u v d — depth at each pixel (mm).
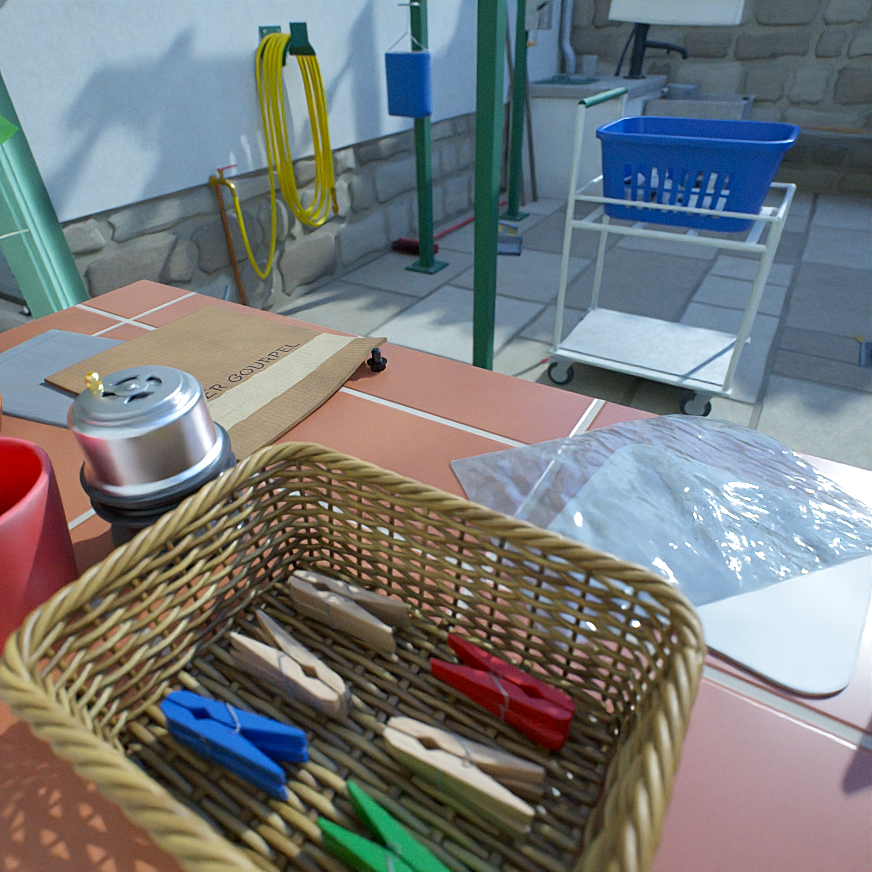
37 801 273
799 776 274
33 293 2035
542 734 275
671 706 211
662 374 1972
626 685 286
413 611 346
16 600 314
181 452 343
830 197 4260
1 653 328
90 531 417
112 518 351
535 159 4341
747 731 292
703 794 269
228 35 2211
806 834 255
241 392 556
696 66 4372
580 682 307
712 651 329
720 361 2023
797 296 2815
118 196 2029
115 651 283
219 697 306
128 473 334
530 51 4300
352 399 555
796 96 4163
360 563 363
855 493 432
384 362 595
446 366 603
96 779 197
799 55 4048
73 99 1825
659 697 247
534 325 2616
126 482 338
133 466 332
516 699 277
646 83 4071
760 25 4075
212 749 272
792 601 352
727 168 1603
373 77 2953
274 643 315
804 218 3850
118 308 745
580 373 2259
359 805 244
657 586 256
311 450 342
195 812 260
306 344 635
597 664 295
